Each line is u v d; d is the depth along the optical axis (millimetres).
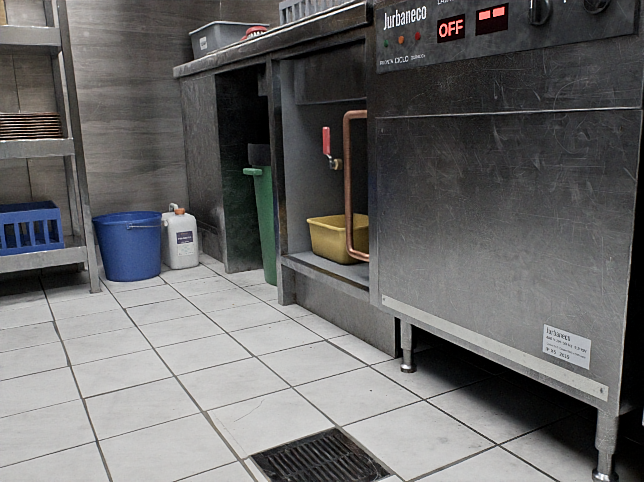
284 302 1983
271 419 1230
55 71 2396
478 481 998
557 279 951
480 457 1068
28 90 2386
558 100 900
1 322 1917
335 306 1763
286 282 1974
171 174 2734
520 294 1025
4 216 2087
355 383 1386
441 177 1165
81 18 2438
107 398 1352
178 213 2510
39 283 2391
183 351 1618
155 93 2637
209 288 2235
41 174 2462
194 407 1295
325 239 1835
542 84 922
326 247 1840
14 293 2255
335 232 1770
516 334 1045
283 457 1090
